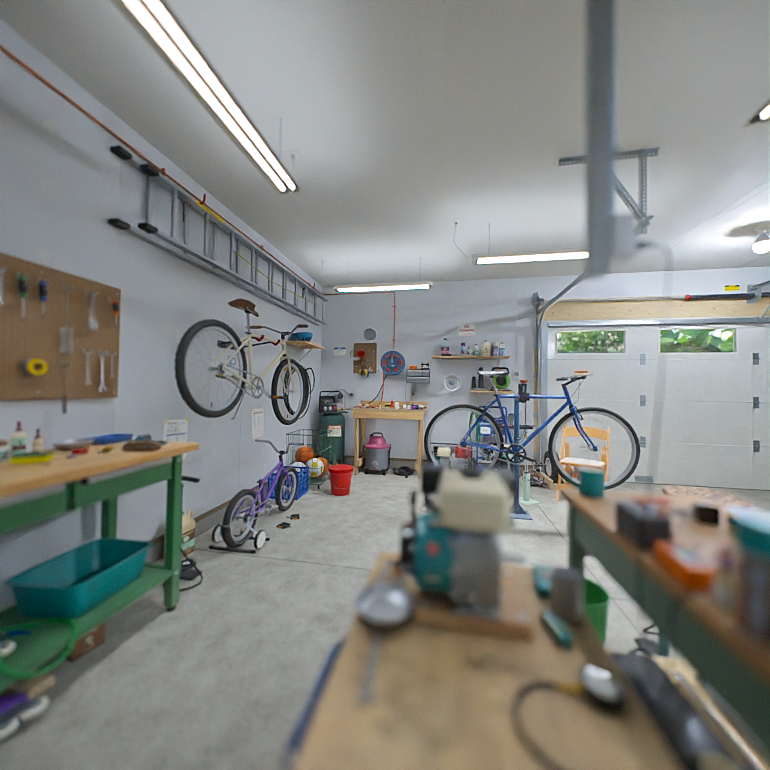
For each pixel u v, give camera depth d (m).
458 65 1.596
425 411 4.423
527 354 4.561
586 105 0.834
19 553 1.504
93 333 1.787
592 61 0.807
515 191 2.602
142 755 1.044
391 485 3.987
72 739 1.088
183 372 1.931
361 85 1.709
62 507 1.212
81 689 1.267
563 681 0.652
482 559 0.807
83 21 1.425
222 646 1.485
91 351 1.726
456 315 4.751
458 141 2.086
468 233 3.313
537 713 0.605
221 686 1.287
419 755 0.533
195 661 1.403
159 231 2.063
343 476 3.564
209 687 1.283
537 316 4.501
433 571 0.820
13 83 1.467
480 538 0.819
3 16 1.410
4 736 1.060
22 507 1.097
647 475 4.213
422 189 2.593
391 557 1.156
